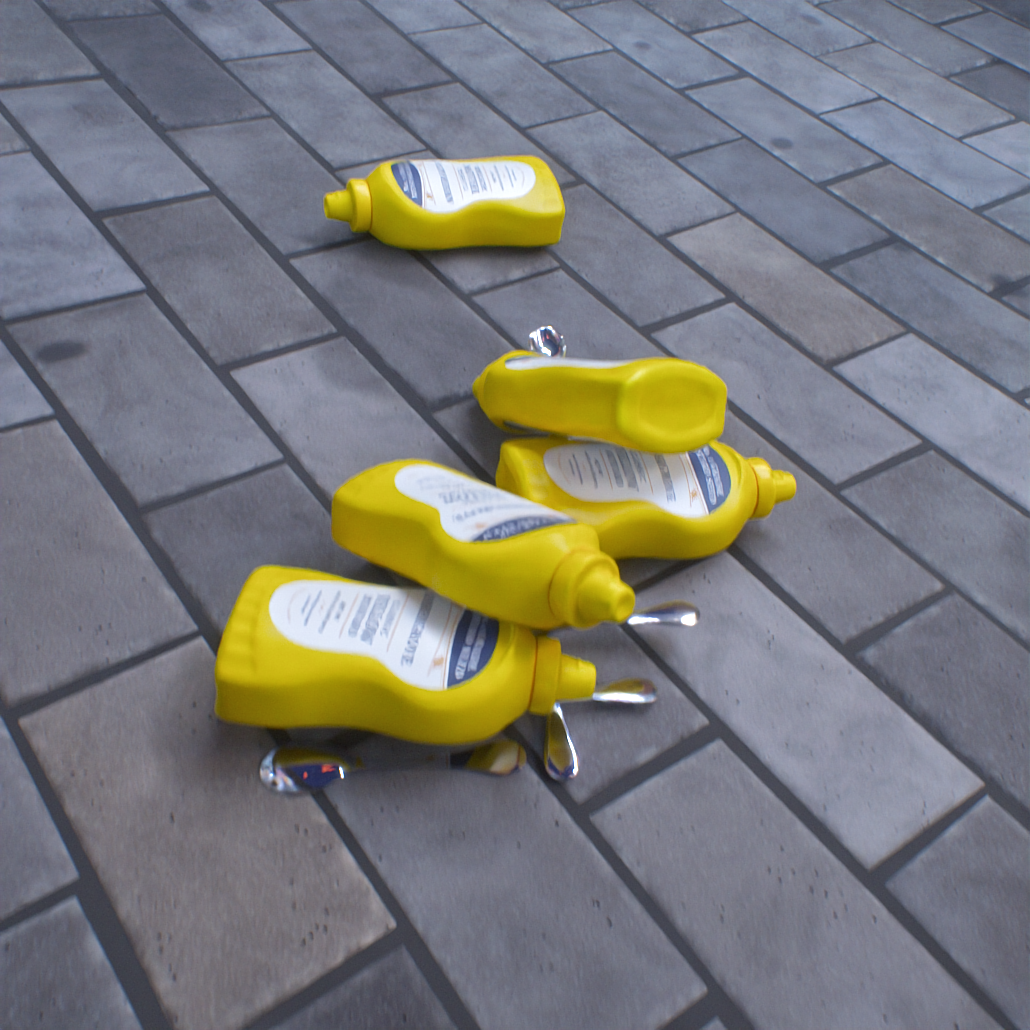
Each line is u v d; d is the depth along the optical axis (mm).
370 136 1021
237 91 1037
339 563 658
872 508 762
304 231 900
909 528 753
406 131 1039
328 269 869
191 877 516
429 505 590
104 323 783
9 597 609
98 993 479
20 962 484
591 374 627
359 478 628
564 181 1021
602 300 897
